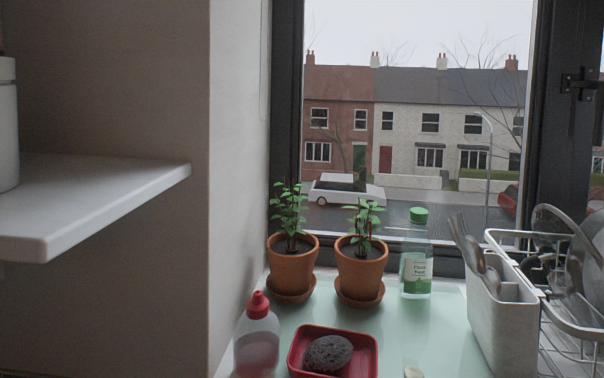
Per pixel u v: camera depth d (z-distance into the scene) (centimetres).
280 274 58.2
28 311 45.0
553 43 63.2
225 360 47.4
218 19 41.8
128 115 41.3
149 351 43.5
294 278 58.0
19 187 30.0
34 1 41.5
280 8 68.2
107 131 41.7
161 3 39.7
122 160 39.9
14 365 45.9
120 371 44.2
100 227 25.8
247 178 56.3
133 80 40.9
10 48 42.3
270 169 71.1
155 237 42.1
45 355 45.3
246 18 52.6
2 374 45.5
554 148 64.6
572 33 62.7
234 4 47.1
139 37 40.4
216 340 45.3
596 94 64.7
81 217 24.4
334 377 42.0
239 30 49.6
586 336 38.6
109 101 41.4
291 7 68.0
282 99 69.6
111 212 27.0
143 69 40.6
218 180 43.8
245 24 52.2
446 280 67.8
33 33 41.8
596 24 63.8
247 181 56.4
